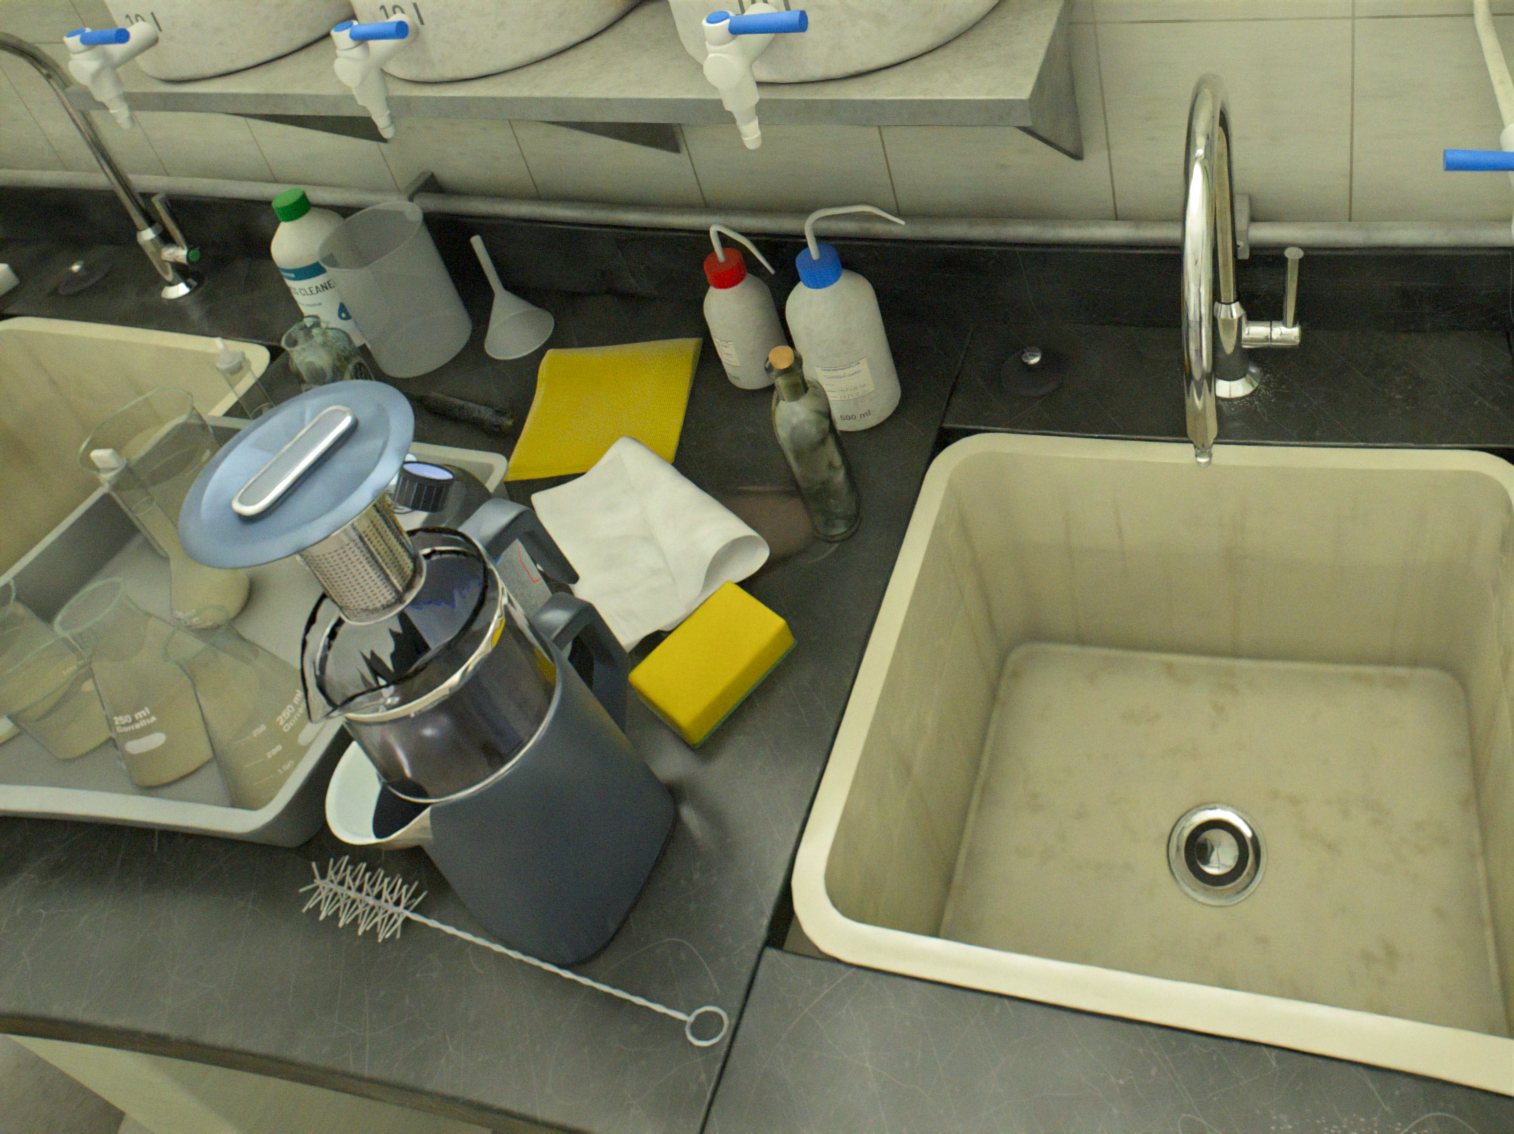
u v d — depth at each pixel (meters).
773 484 0.881
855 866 0.647
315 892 0.615
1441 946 0.736
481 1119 0.530
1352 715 0.904
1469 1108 0.474
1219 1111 0.483
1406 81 0.854
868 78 0.665
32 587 0.796
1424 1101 0.478
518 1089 0.523
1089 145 0.939
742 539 0.823
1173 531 0.899
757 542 0.814
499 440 0.950
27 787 0.640
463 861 0.515
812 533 0.833
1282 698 0.929
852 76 0.670
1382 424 0.858
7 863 0.660
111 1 0.770
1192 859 0.815
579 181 1.082
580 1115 0.511
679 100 0.675
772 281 1.061
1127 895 0.797
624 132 0.943
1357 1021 0.507
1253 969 0.740
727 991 0.549
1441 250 0.900
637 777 0.600
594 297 1.124
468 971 0.570
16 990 0.602
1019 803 0.874
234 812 0.607
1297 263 0.847
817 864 0.607
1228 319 0.874
